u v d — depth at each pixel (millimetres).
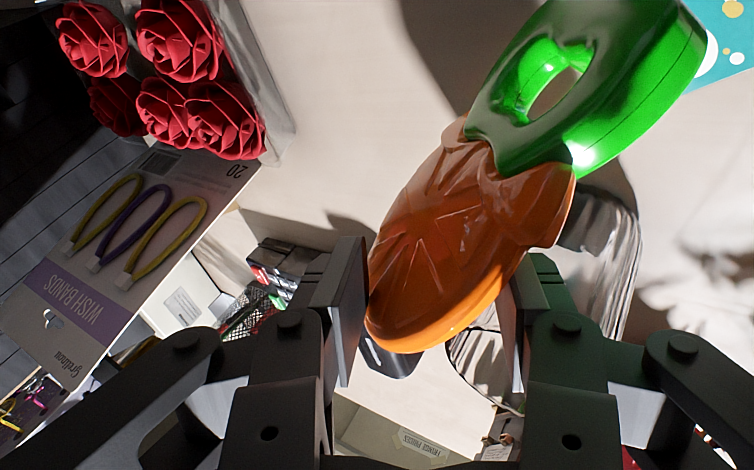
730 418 63
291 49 271
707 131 183
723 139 181
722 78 166
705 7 154
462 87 228
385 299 126
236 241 512
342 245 123
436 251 116
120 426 68
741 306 229
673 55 87
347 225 371
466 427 532
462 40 212
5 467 63
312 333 87
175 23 244
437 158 149
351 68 257
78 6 303
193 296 620
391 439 1240
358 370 592
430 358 458
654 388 76
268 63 290
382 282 133
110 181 435
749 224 198
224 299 665
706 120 180
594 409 61
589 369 75
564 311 89
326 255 126
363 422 1292
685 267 232
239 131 298
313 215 388
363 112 275
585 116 92
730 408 64
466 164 129
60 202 399
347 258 116
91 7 303
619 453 54
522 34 140
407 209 146
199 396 84
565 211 95
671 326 264
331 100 283
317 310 97
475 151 130
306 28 255
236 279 598
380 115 270
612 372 80
